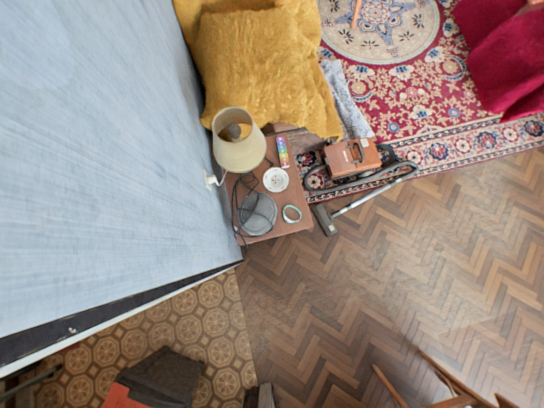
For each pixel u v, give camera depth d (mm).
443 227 1763
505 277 1675
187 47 1469
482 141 1918
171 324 1623
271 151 1289
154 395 1113
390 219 1780
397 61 2108
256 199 1106
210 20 1295
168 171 600
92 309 258
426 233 1753
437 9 2243
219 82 1179
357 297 1653
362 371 1546
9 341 175
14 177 209
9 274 187
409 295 1653
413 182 1847
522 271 1684
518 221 1768
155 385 1154
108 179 344
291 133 1517
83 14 384
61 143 272
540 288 1656
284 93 1165
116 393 1098
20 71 241
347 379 1536
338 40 2168
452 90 2033
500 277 1676
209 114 1212
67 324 224
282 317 1627
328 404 1504
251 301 1653
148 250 408
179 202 626
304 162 1888
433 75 2070
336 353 1572
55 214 242
